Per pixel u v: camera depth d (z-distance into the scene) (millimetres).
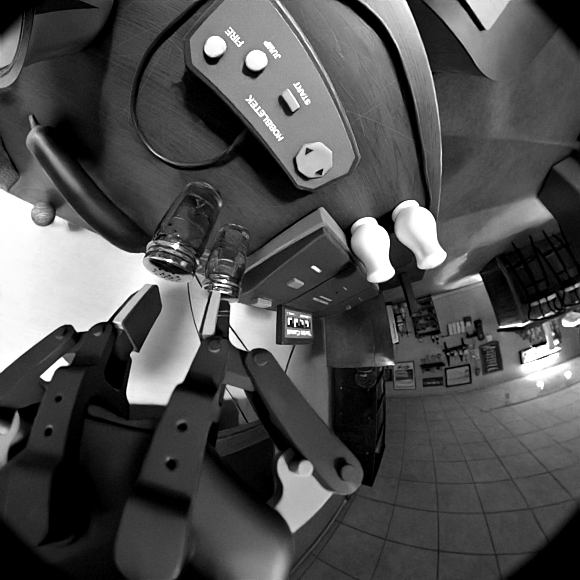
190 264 94
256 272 196
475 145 223
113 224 103
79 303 134
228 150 83
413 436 919
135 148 67
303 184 105
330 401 653
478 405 760
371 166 99
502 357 934
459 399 1150
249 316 460
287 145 77
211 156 94
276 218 166
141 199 117
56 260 101
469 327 1636
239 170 109
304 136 70
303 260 156
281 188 129
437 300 2294
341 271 189
